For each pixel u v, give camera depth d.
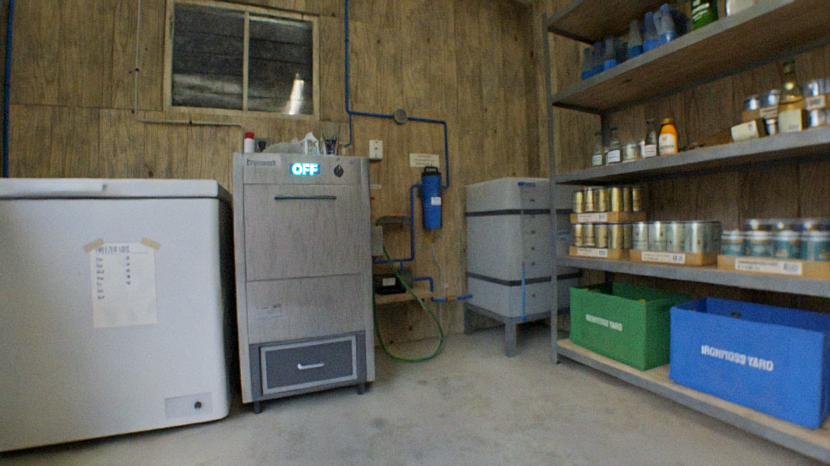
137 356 1.034
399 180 2.025
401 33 2.056
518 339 2.022
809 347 0.815
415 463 0.968
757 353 0.922
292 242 1.255
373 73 1.984
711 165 1.281
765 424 0.860
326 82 1.878
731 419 0.938
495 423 1.160
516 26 2.405
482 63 2.283
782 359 0.868
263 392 1.224
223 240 1.255
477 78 2.266
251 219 1.200
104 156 1.471
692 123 1.410
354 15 1.939
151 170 1.549
